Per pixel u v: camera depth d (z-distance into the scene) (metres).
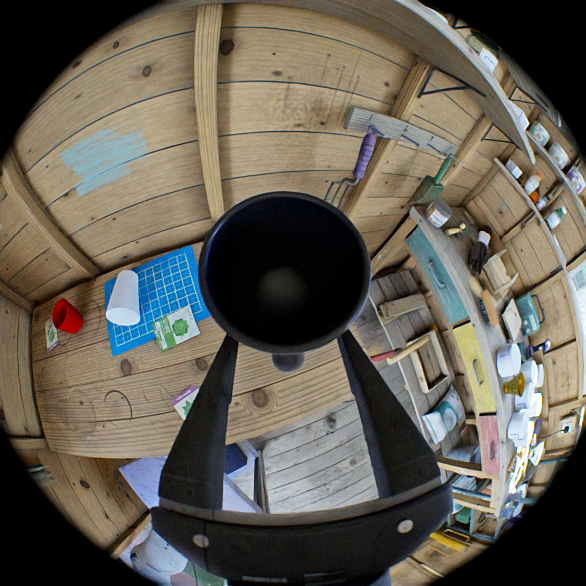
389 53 0.185
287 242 0.161
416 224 0.801
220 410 0.085
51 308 0.347
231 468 0.740
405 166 0.569
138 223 0.420
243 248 0.147
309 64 0.218
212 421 0.077
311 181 0.540
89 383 0.320
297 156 0.443
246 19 0.099
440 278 0.735
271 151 0.406
